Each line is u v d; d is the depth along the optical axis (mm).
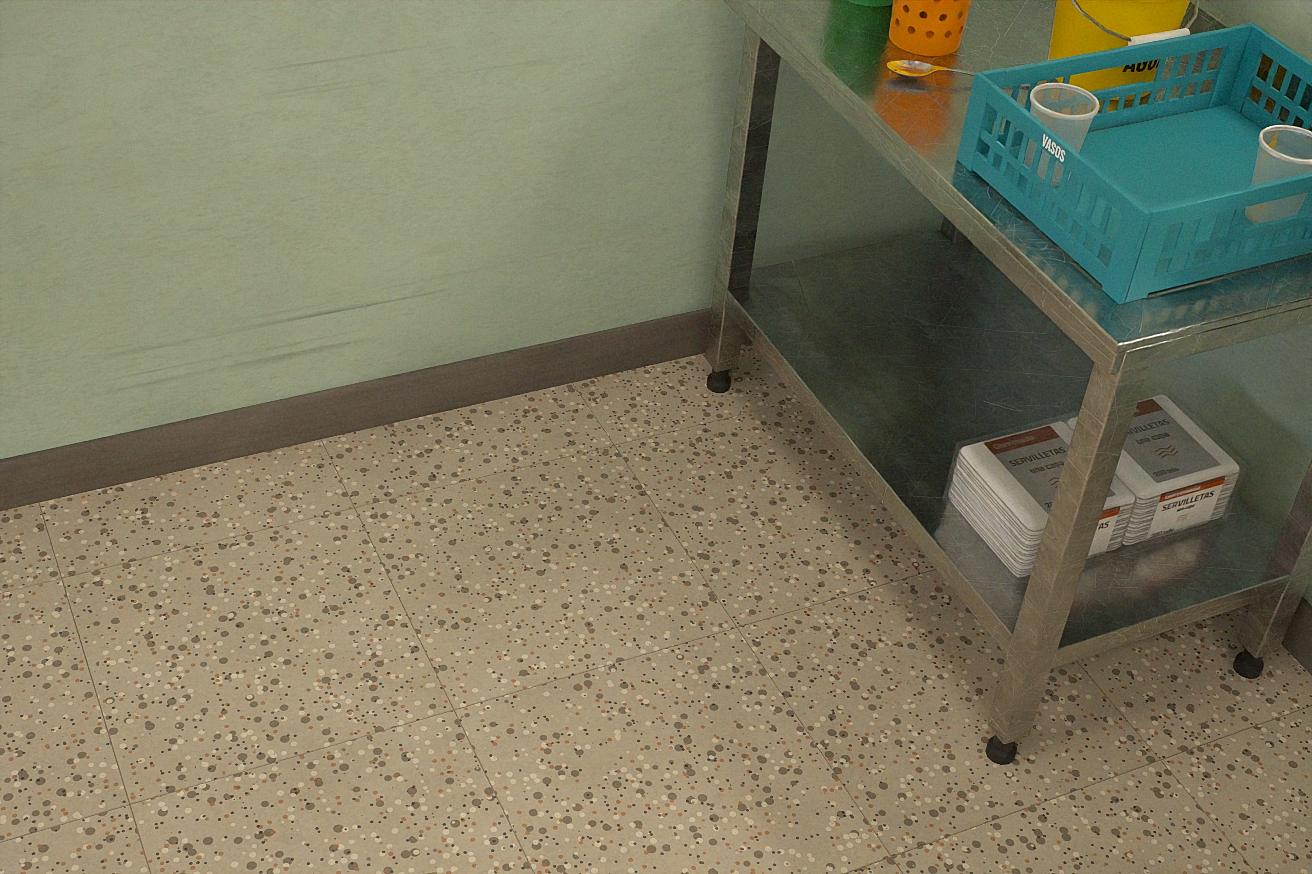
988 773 2195
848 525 2528
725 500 2549
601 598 2376
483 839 2058
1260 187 1789
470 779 2124
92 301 2287
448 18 2257
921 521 2245
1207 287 1838
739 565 2447
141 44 2100
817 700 2266
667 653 2308
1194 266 1820
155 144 2188
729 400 2728
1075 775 2204
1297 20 2155
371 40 2229
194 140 2208
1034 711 2153
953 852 2097
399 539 2433
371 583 2364
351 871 2010
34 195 2160
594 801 2113
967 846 2106
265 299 2402
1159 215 1740
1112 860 2107
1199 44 2052
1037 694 2131
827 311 2584
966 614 2408
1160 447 2244
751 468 2608
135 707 2168
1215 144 2058
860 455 2344
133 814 2047
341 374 2539
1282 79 2120
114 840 2017
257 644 2264
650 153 2535
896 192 2798
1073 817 2153
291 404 2519
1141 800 2182
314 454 2555
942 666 2330
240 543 2402
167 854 2008
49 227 2195
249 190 2286
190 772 2099
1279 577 2218
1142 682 2336
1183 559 2230
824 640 2349
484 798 2104
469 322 2583
